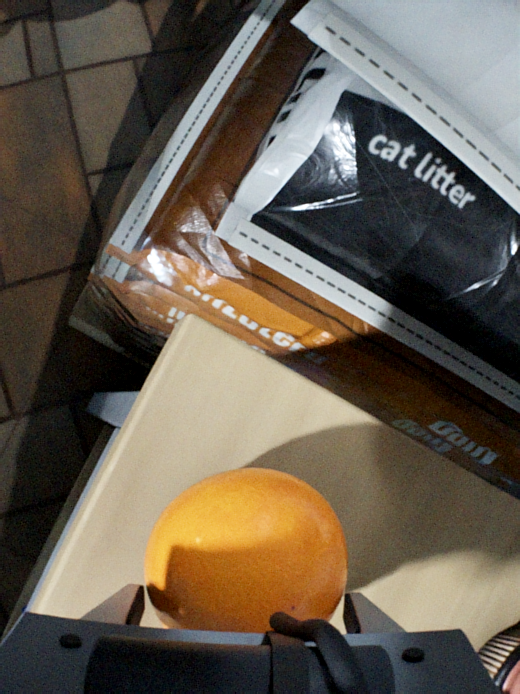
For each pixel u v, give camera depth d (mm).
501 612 334
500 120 335
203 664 129
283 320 625
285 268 513
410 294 524
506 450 690
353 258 511
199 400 294
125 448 283
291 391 306
